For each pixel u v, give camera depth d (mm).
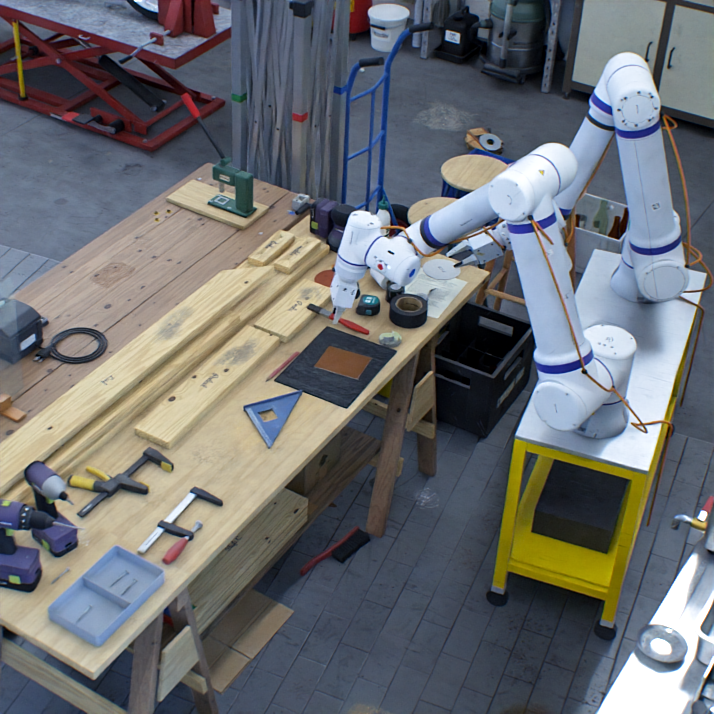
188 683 3802
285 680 4118
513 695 4077
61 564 3408
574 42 7068
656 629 3235
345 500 4755
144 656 3482
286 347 4143
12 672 4137
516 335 5176
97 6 6860
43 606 3295
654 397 4081
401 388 4359
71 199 6398
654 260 4195
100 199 6400
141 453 3747
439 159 6727
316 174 6601
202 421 3859
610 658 4193
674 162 6715
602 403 3781
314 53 4889
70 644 3200
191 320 4115
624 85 3907
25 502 3549
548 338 3670
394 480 4518
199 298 4210
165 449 3761
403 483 4827
